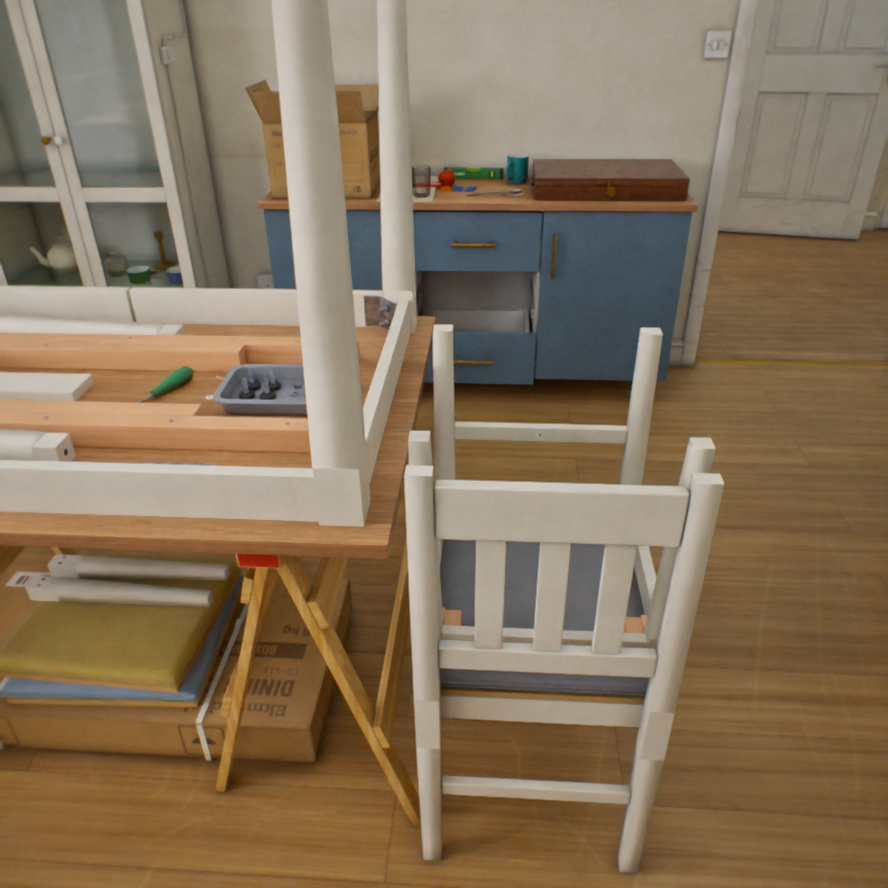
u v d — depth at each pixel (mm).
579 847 1482
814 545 2259
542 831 1510
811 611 2025
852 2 4242
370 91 2776
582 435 1465
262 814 1549
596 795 1334
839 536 2294
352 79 2815
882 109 4453
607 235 2638
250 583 1268
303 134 814
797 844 1482
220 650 1767
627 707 1250
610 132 2851
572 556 1495
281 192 2678
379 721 1375
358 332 1702
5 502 1125
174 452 1274
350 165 2613
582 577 1444
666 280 2707
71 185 2715
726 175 2892
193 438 1267
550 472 2612
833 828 1508
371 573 2176
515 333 2851
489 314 3180
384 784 1603
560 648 1151
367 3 2682
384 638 1960
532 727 1721
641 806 1329
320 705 1679
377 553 1066
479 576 1086
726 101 2754
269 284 3228
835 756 1648
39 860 1473
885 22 4244
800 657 1888
